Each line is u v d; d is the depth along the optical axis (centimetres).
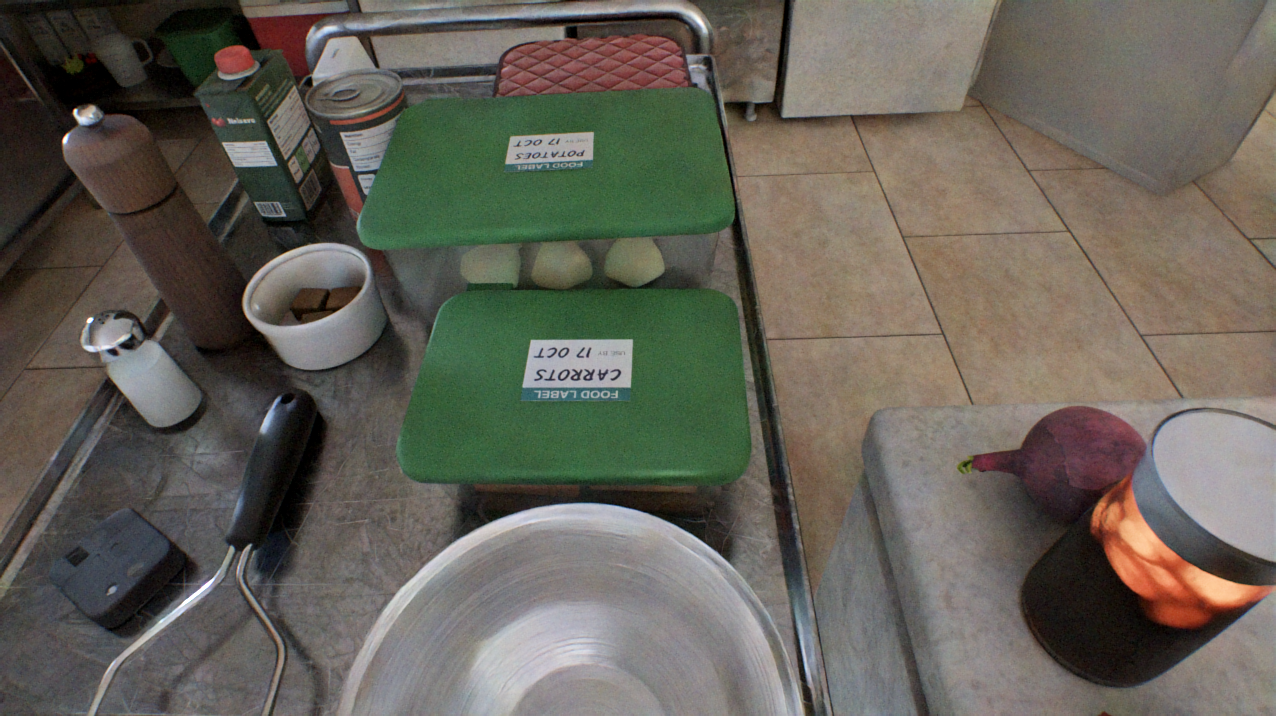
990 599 40.3
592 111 51.3
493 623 33.0
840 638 60.5
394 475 42.3
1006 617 39.5
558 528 32.1
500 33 208.4
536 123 50.5
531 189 44.9
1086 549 33.6
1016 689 36.9
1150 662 33.5
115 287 196.0
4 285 199.2
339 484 42.0
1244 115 193.3
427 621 30.4
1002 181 209.1
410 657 29.7
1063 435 40.3
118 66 237.2
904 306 175.2
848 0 200.8
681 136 48.4
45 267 204.1
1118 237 189.2
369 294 47.5
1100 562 32.6
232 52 53.2
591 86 64.8
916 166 216.5
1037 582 38.0
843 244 192.7
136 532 38.6
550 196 44.3
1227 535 26.6
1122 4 190.9
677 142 47.9
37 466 154.5
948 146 223.3
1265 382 153.5
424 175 46.6
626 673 33.7
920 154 220.9
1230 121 190.7
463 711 31.5
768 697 27.3
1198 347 161.3
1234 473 28.4
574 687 33.4
